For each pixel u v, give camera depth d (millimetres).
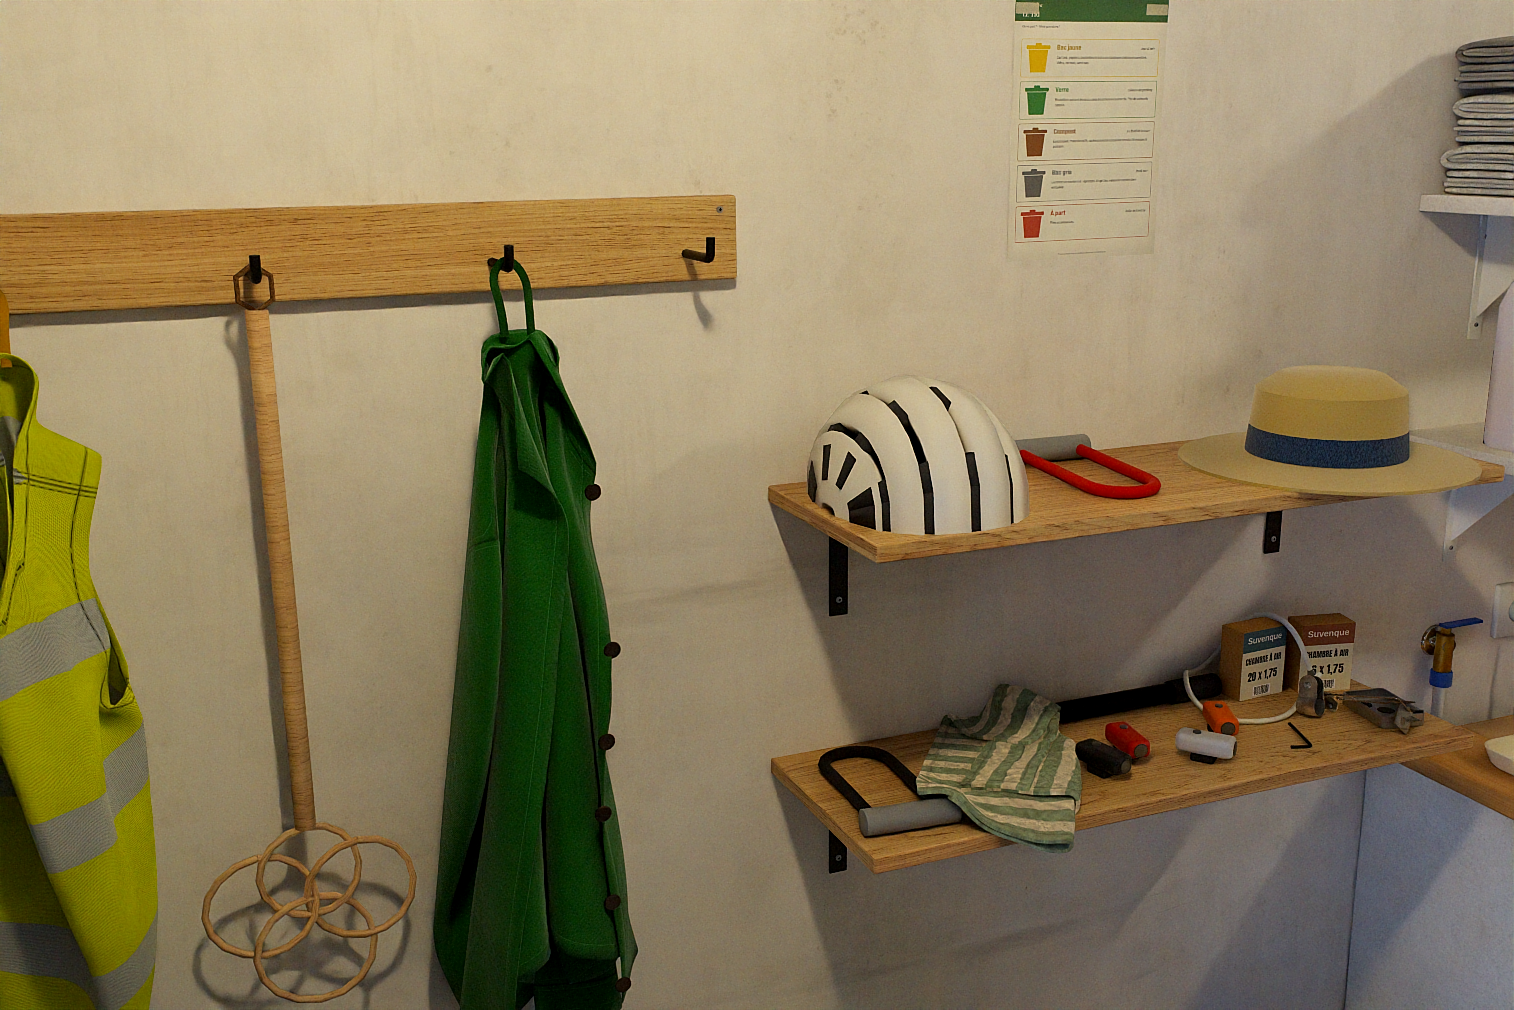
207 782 1571
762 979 1897
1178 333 1912
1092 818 1677
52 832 1337
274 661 1569
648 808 1778
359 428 1547
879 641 1847
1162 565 1989
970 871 1984
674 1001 1854
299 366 1510
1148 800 1704
